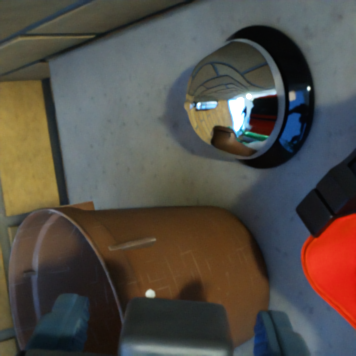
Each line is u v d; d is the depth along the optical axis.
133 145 0.539
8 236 0.761
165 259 0.394
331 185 0.312
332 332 0.410
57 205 0.794
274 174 0.429
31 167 0.777
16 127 0.769
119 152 0.555
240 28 0.434
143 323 0.168
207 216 0.445
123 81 0.537
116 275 0.365
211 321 0.173
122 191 0.559
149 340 0.161
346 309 0.335
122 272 0.368
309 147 0.404
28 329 0.463
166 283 0.386
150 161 0.525
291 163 0.417
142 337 0.161
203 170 0.479
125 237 0.390
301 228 0.418
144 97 0.519
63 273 0.473
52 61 0.616
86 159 0.595
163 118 0.505
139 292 0.369
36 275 0.463
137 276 0.376
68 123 0.609
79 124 0.595
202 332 0.166
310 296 0.420
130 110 0.535
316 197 0.320
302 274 0.422
